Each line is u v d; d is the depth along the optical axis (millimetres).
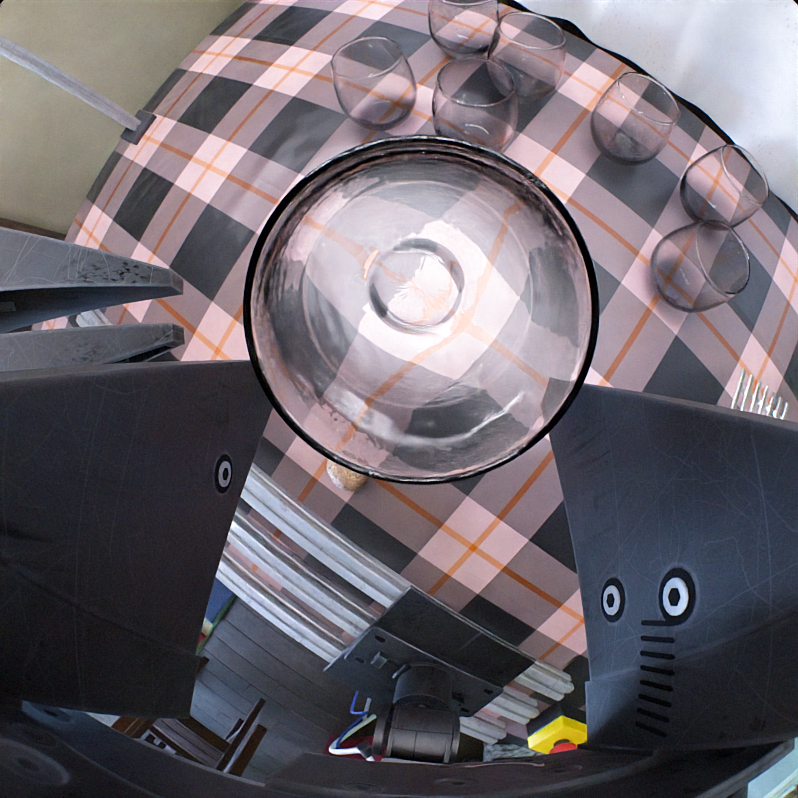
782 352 308
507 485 381
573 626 385
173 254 411
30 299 61
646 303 338
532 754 1050
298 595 397
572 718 367
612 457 62
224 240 399
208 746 1117
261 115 375
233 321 406
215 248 401
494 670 367
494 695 360
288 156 377
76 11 344
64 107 633
